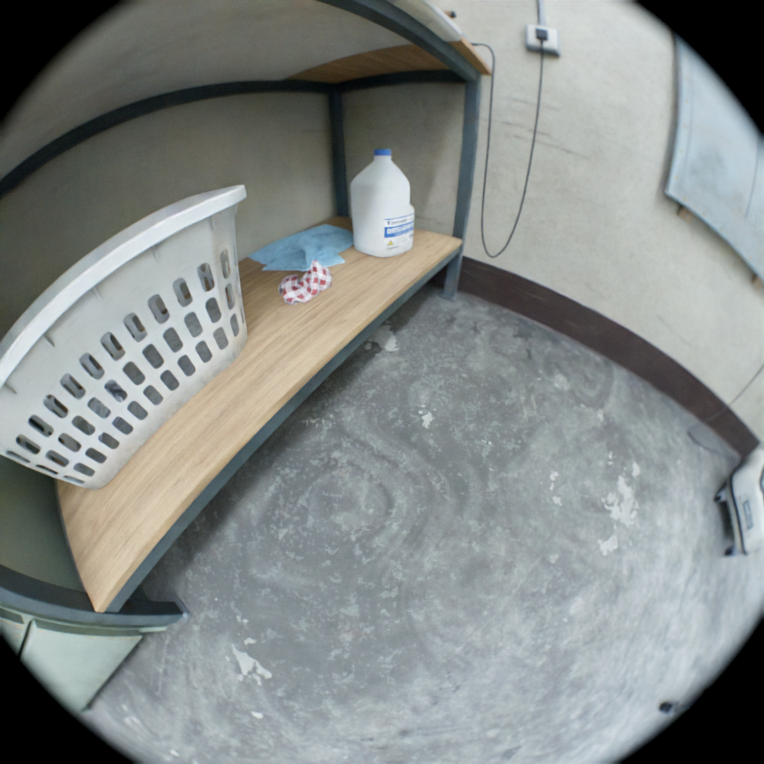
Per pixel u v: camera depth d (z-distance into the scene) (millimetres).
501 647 275
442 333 841
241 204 656
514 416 625
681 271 380
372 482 531
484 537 438
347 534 457
